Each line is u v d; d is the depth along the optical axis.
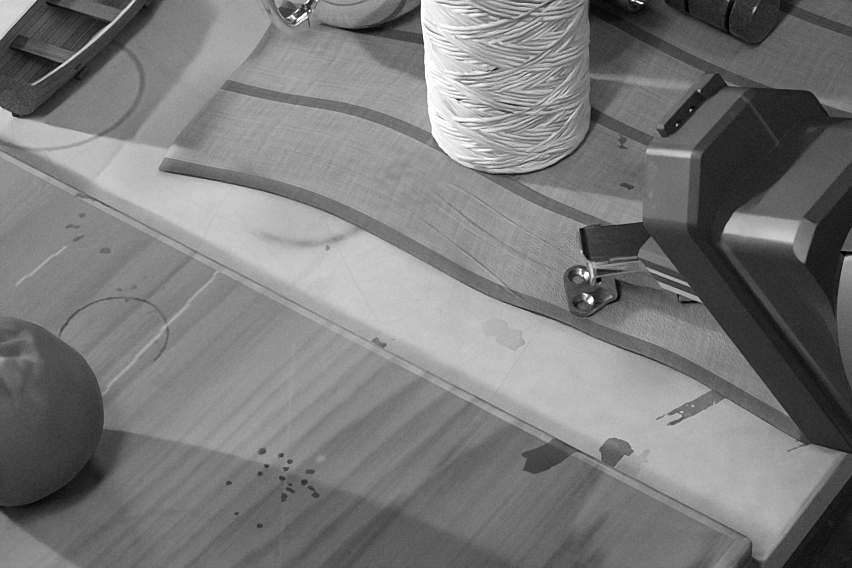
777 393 0.639
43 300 0.796
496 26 0.798
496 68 0.814
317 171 0.860
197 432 0.749
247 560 0.711
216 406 0.756
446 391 0.754
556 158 0.852
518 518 0.715
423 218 0.838
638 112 0.872
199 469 0.738
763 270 0.586
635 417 0.767
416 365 0.764
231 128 0.880
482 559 0.705
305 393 0.758
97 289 0.798
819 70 0.883
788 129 0.605
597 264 0.782
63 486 0.736
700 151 0.594
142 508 0.728
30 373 0.704
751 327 0.615
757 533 0.730
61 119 0.893
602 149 0.859
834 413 0.623
